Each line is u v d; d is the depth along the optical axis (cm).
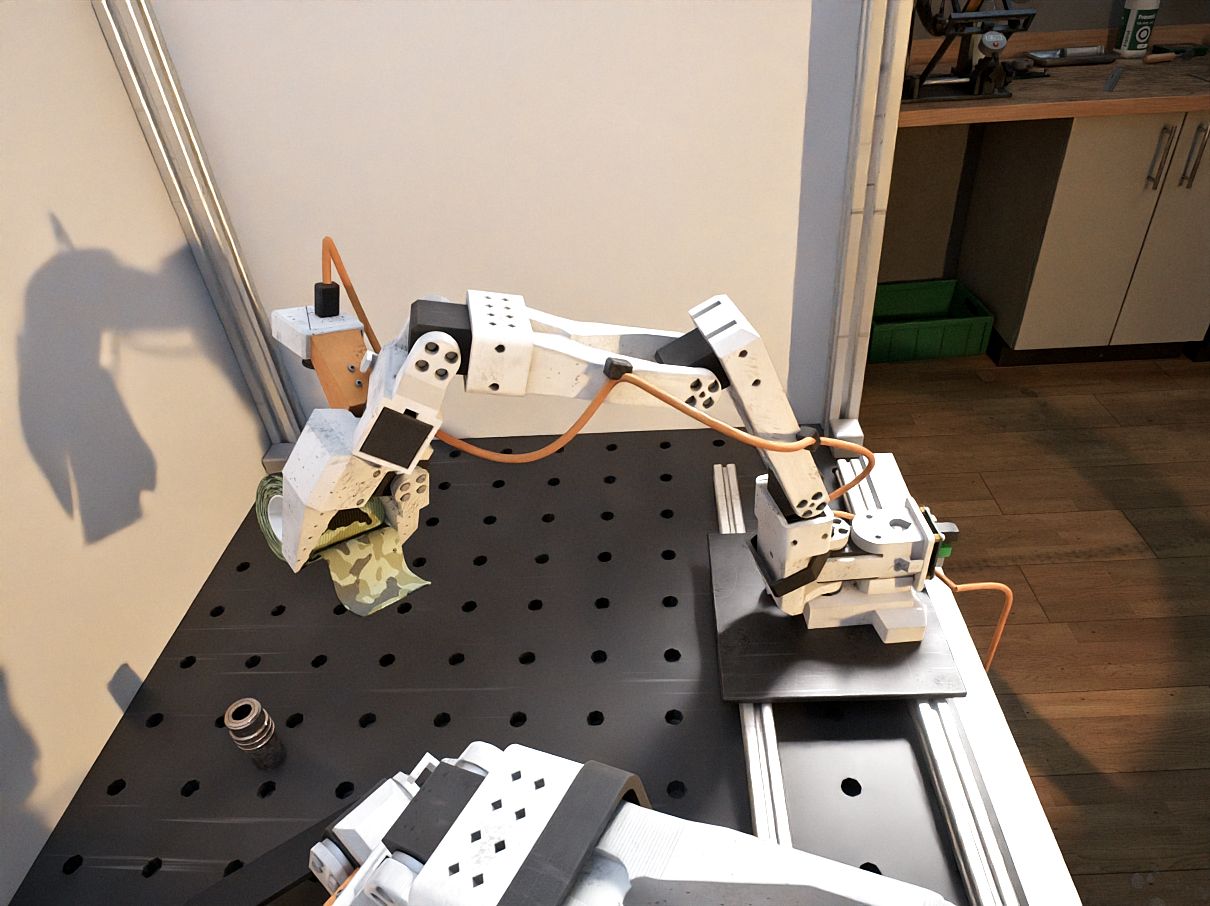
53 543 49.4
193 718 54.4
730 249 66.9
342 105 60.7
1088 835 126.7
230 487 70.3
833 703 51.5
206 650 59.5
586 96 59.7
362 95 60.2
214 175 64.5
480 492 73.0
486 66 58.7
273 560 67.5
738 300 69.9
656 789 47.5
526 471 75.1
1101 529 184.5
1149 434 212.9
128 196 57.8
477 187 64.4
